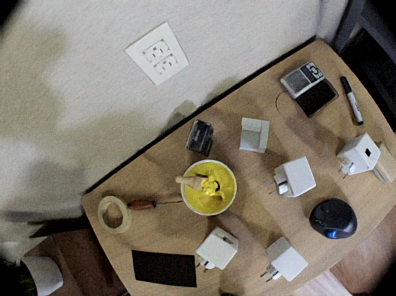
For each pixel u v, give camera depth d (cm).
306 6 34.6
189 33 28.8
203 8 25.4
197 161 48.9
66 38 17.9
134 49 25.4
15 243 56.8
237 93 50.0
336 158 41.1
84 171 46.7
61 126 29.4
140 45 25.4
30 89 19.6
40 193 41.2
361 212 36.5
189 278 43.0
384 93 53.8
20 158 27.4
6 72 14.8
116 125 39.3
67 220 70.2
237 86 53.8
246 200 44.5
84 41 19.9
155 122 47.2
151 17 22.7
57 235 52.3
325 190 40.4
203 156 48.8
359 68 59.5
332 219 35.4
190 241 45.3
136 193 50.9
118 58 25.7
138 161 52.5
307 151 43.3
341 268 94.3
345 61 71.8
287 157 44.2
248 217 43.6
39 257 44.6
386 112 55.3
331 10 39.8
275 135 45.9
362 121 39.3
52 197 47.0
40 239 71.5
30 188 36.5
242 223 43.6
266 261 40.2
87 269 54.2
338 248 36.2
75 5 15.1
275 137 45.8
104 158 47.4
